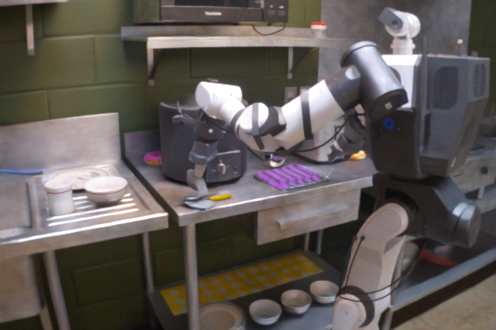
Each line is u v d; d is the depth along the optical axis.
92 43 1.612
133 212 1.293
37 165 1.628
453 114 0.921
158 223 1.271
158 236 2.007
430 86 0.945
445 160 0.960
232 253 2.248
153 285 1.994
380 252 1.164
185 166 1.449
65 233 1.138
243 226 1.512
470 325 2.085
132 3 1.640
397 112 0.992
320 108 0.925
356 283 1.283
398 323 2.140
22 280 1.152
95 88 1.672
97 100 1.690
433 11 2.465
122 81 1.717
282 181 1.495
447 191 1.056
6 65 1.475
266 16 1.498
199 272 2.182
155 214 1.265
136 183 1.515
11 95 1.516
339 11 2.129
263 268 2.222
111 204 1.347
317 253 2.481
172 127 1.427
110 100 1.717
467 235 0.997
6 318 1.160
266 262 2.279
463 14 2.615
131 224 1.229
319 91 0.927
